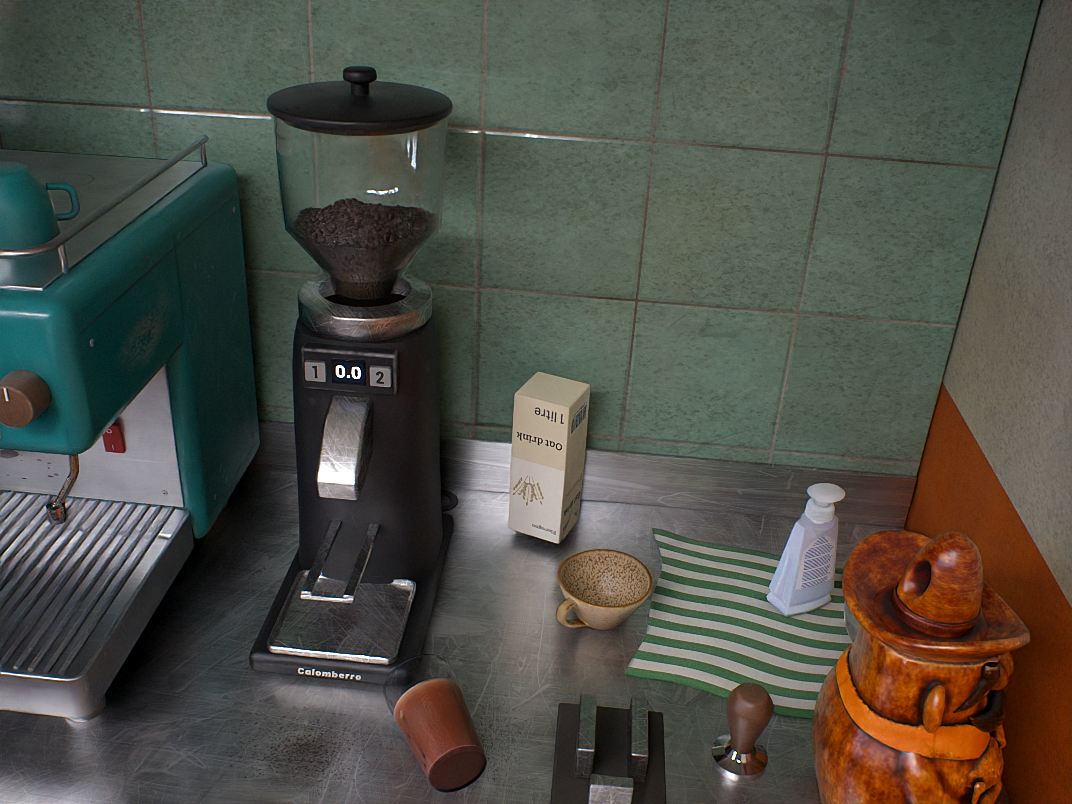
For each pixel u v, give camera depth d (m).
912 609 0.861
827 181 1.204
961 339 1.262
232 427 1.265
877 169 1.192
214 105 1.223
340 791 0.979
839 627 1.222
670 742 1.053
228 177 1.185
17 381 0.838
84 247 0.937
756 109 1.172
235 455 1.284
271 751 1.017
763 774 1.022
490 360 1.352
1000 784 0.899
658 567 1.310
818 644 1.194
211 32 1.183
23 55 1.213
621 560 1.238
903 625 0.867
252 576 1.254
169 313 1.044
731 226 1.239
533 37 1.156
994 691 0.899
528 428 1.261
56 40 1.201
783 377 1.327
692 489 1.412
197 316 1.120
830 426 1.355
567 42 1.155
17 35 1.202
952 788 0.877
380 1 1.151
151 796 0.961
